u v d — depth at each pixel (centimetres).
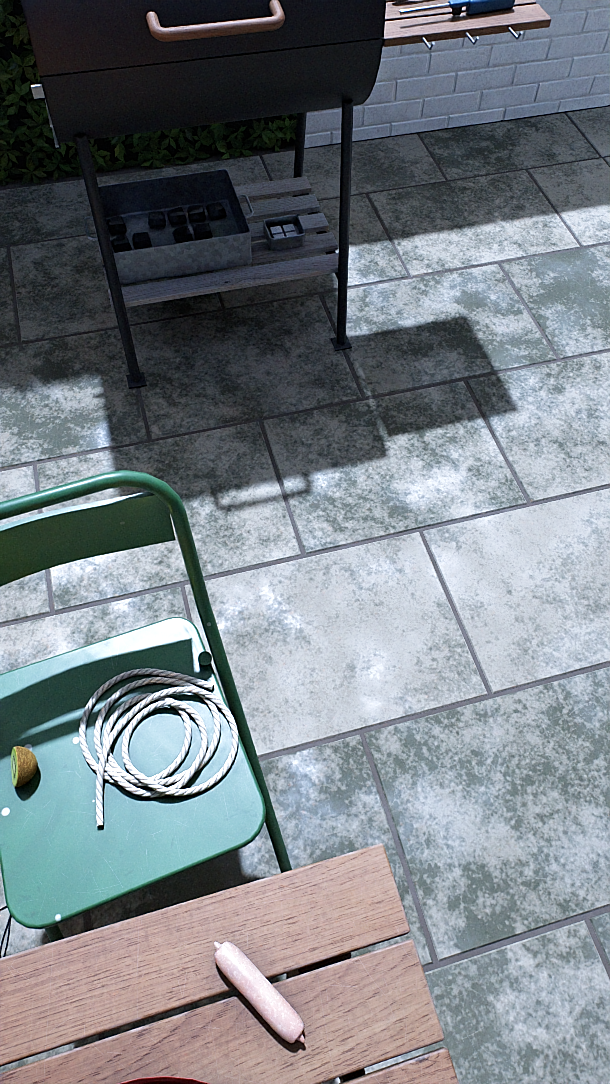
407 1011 73.6
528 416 212.2
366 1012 73.4
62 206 256.3
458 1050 133.7
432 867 149.3
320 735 162.6
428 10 165.5
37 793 110.6
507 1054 133.6
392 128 281.0
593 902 146.8
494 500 196.5
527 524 192.9
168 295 200.5
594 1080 132.0
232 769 113.1
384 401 213.8
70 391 212.6
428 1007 73.8
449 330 229.6
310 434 206.7
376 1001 73.9
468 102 280.9
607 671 172.2
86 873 105.1
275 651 172.6
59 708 117.4
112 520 106.6
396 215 258.7
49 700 118.0
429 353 224.3
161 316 229.5
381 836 152.1
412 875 148.4
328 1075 70.8
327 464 201.4
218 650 119.2
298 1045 71.9
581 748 162.6
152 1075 70.4
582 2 262.5
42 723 116.1
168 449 202.6
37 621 175.0
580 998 138.4
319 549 187.3
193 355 221.3
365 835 152.1
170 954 75.6
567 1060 133.4
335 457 202.7
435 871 148.9
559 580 184.4
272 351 223.0
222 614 177.2
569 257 249.2
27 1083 69.9
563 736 163.9
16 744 114.3
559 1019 136.6
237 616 177.0
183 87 157.9
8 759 113.1
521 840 152.4
